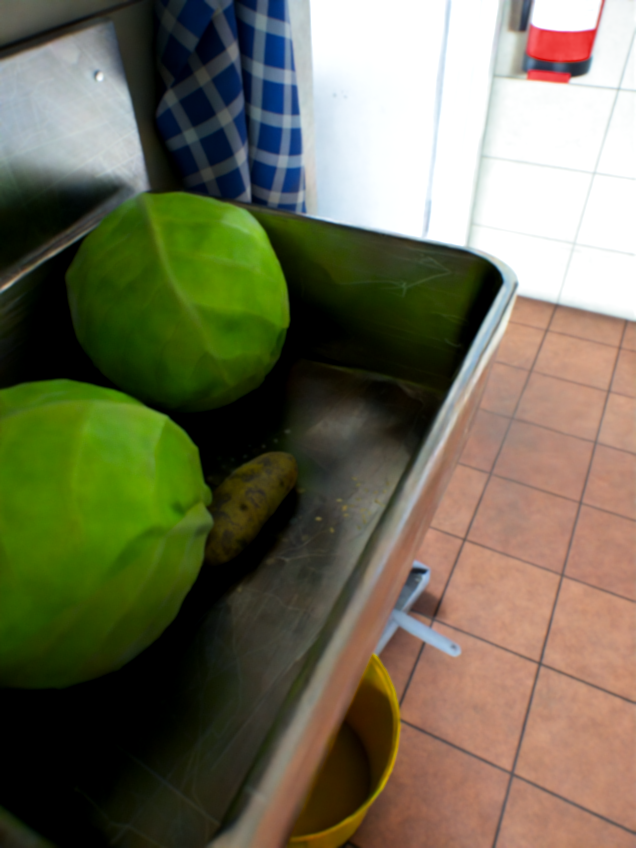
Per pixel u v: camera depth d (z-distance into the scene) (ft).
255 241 1.433
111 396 1.047
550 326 5.966
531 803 3.168
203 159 1.813
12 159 1.357
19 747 1.104
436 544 4.279
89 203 1.590
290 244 1.636
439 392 1.699
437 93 5.068
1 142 1.322
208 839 0.996
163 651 1.220
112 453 0.953
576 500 4.502
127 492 0.938
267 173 1.928
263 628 1.247
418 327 1.611
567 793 3.194
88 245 1.409
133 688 1.171
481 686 3.590
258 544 1.388
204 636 1.239
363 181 5.765
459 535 4.324
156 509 0.965
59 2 1.412
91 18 1.501
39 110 1.381
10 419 0.940
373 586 0.845
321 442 1.602
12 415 0.947
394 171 5.576
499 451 4.861
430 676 3.641
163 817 1.020
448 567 4.149
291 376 1.789
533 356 5.660
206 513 1.136
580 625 3.831
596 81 4.863
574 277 5.975
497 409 5.191
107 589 0.908
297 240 1.619
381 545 0.880
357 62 5.093
